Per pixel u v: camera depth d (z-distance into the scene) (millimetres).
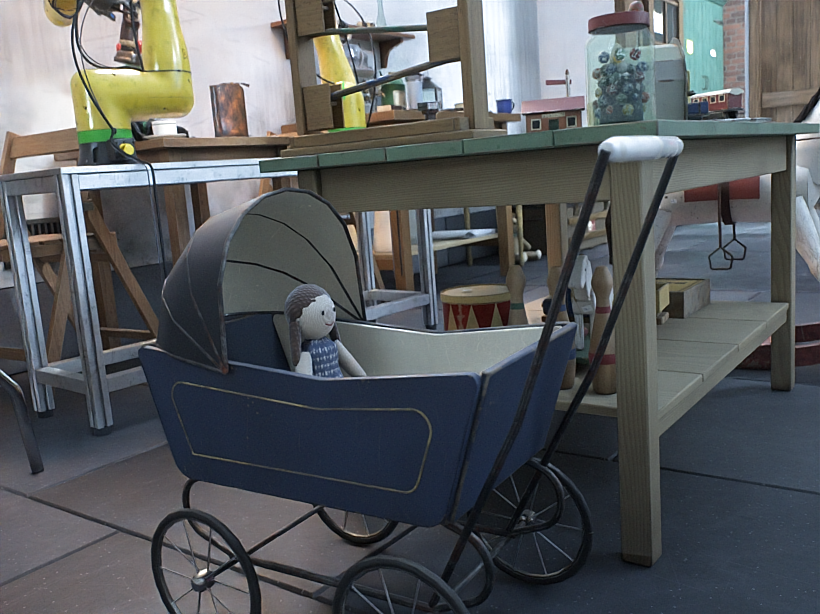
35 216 2750
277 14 3629
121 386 1968
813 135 2014
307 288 1008
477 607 1058
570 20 5512
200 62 3291
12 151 2507
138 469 1688
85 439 1924
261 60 3561
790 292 1835
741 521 1244
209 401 965
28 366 2120
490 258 5076
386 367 1123
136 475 1653
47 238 2319
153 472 1663
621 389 1100
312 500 902
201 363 947
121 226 3023
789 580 1065
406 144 1208
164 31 2081
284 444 910
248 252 1152
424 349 1082
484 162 1178
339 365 1062
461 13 1151
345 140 1275
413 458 814
